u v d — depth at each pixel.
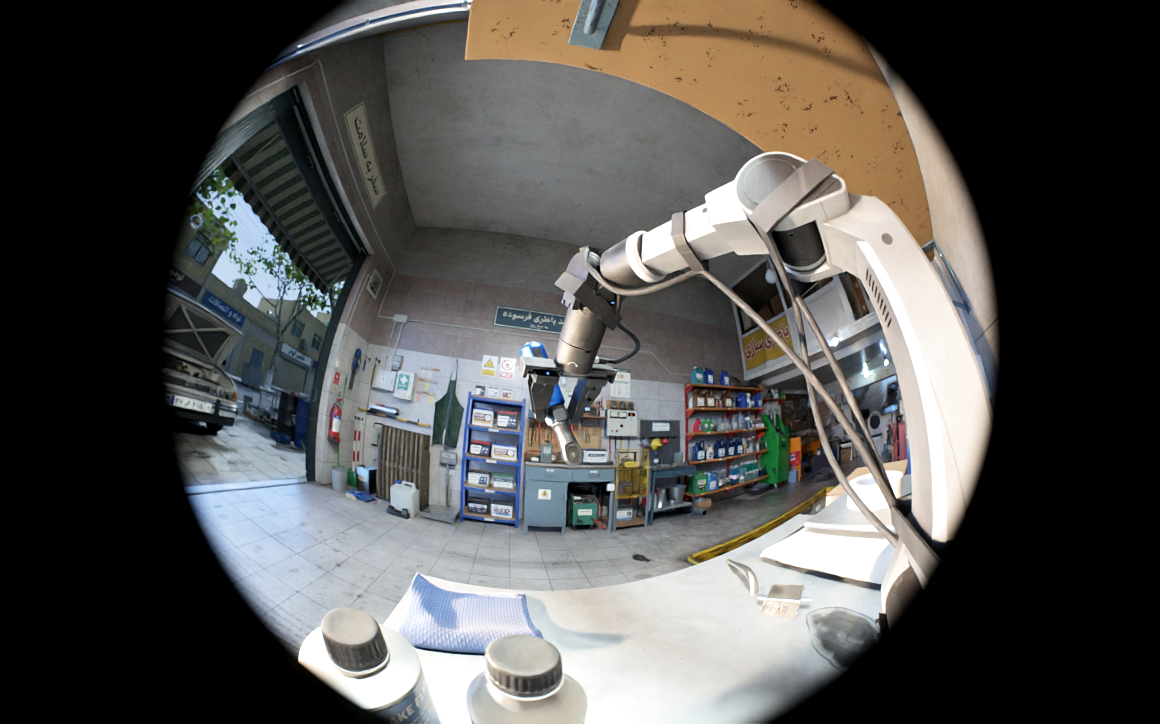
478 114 1.974
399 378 2.801
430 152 2.363
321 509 1.076
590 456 2.831
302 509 0.869
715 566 0.301
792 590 0.125
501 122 2.139
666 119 2.016
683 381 3.953
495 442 2.771
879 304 0.071
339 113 0.834
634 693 0.060
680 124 2.039
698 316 4.501
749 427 3.711
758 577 0.214
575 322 0.336
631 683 0.074
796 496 2.420
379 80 0.995
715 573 0.275
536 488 2.450
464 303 3.490
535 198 3.380
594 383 0.388
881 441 2.523
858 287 2.368
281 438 1.860
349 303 2.341
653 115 1.997
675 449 3.525
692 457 3.391
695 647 0.109
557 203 3.475
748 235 0.160
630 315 4.104
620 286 0.290
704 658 0.088
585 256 0.302
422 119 1.832
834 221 0.082
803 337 0.165
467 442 2.905
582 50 0.092
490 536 2.011
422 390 2.954
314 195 1.261
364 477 2.064
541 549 1.882
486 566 1.367
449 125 2.036
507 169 2.853
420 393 2.918
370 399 2.682
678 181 2.880
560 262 4.121
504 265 3.853
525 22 0.065
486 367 3.280
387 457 2.270
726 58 0.074
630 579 1.325
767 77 0.074
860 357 2.506
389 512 1.766
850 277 2.528
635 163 2.715
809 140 0.109
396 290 3.265
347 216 1.858
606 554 1.830
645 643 0.135
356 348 2.567
